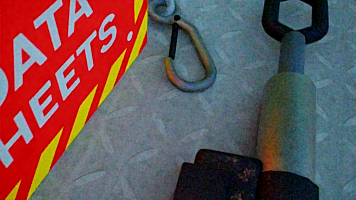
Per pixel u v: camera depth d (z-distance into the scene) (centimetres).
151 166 26.9
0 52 16.4
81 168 26.3
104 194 25.3
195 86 30.8
